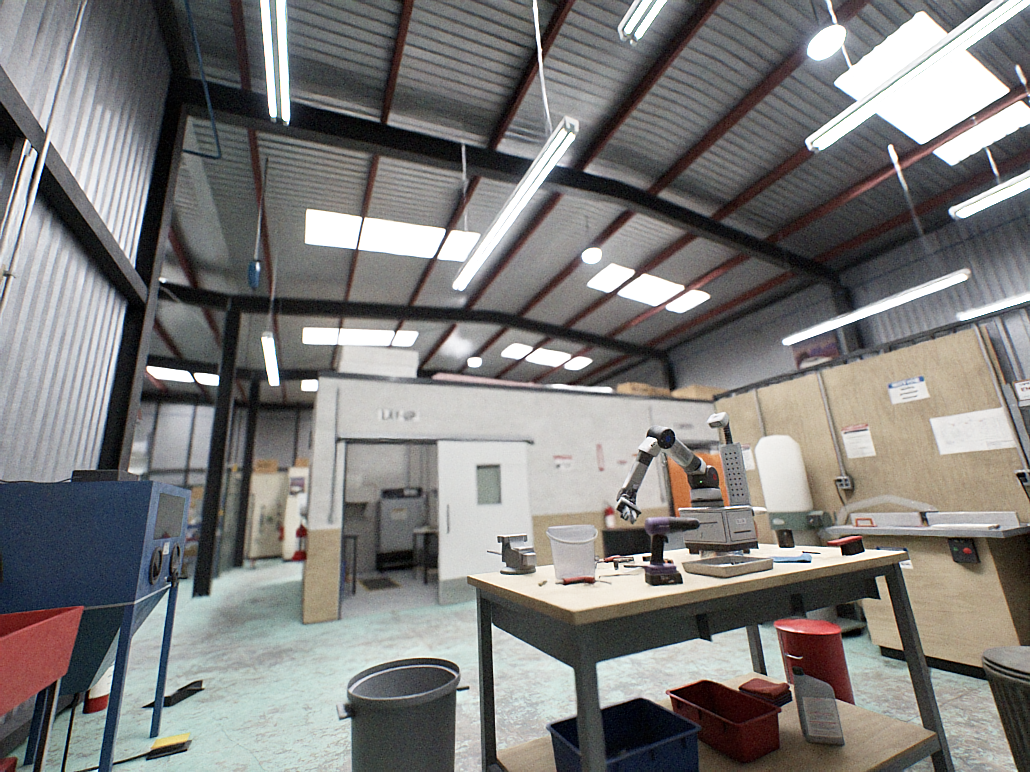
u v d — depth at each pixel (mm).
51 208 2680
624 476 7592
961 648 2780
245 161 6009
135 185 3852
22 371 2524
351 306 10022
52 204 2687
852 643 3475
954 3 4832
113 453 3610
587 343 12622
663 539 1586
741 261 9242
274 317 10235
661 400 8421
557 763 1649
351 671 3481
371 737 1445
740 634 3857
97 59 3122
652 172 7212
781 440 4139
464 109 5669
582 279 10378
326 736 2465
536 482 6851
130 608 2050
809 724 1789
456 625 4703
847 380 4001
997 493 3096
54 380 2859
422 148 5725
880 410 3757
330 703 2901
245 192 6595
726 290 10697
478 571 6058
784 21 5036
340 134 5267
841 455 4009
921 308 8294
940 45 2647
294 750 2334
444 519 6045
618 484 7499
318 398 5814
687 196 7713
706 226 7951
